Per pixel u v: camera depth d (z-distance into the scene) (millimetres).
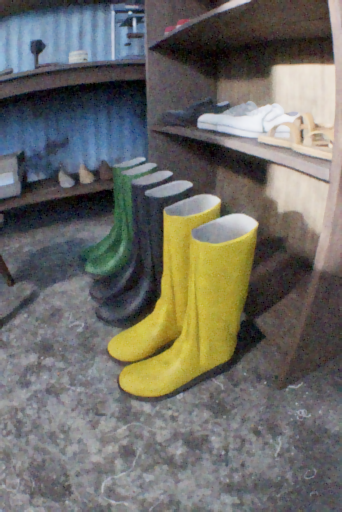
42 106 1452
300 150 459
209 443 507
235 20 547
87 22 1285
